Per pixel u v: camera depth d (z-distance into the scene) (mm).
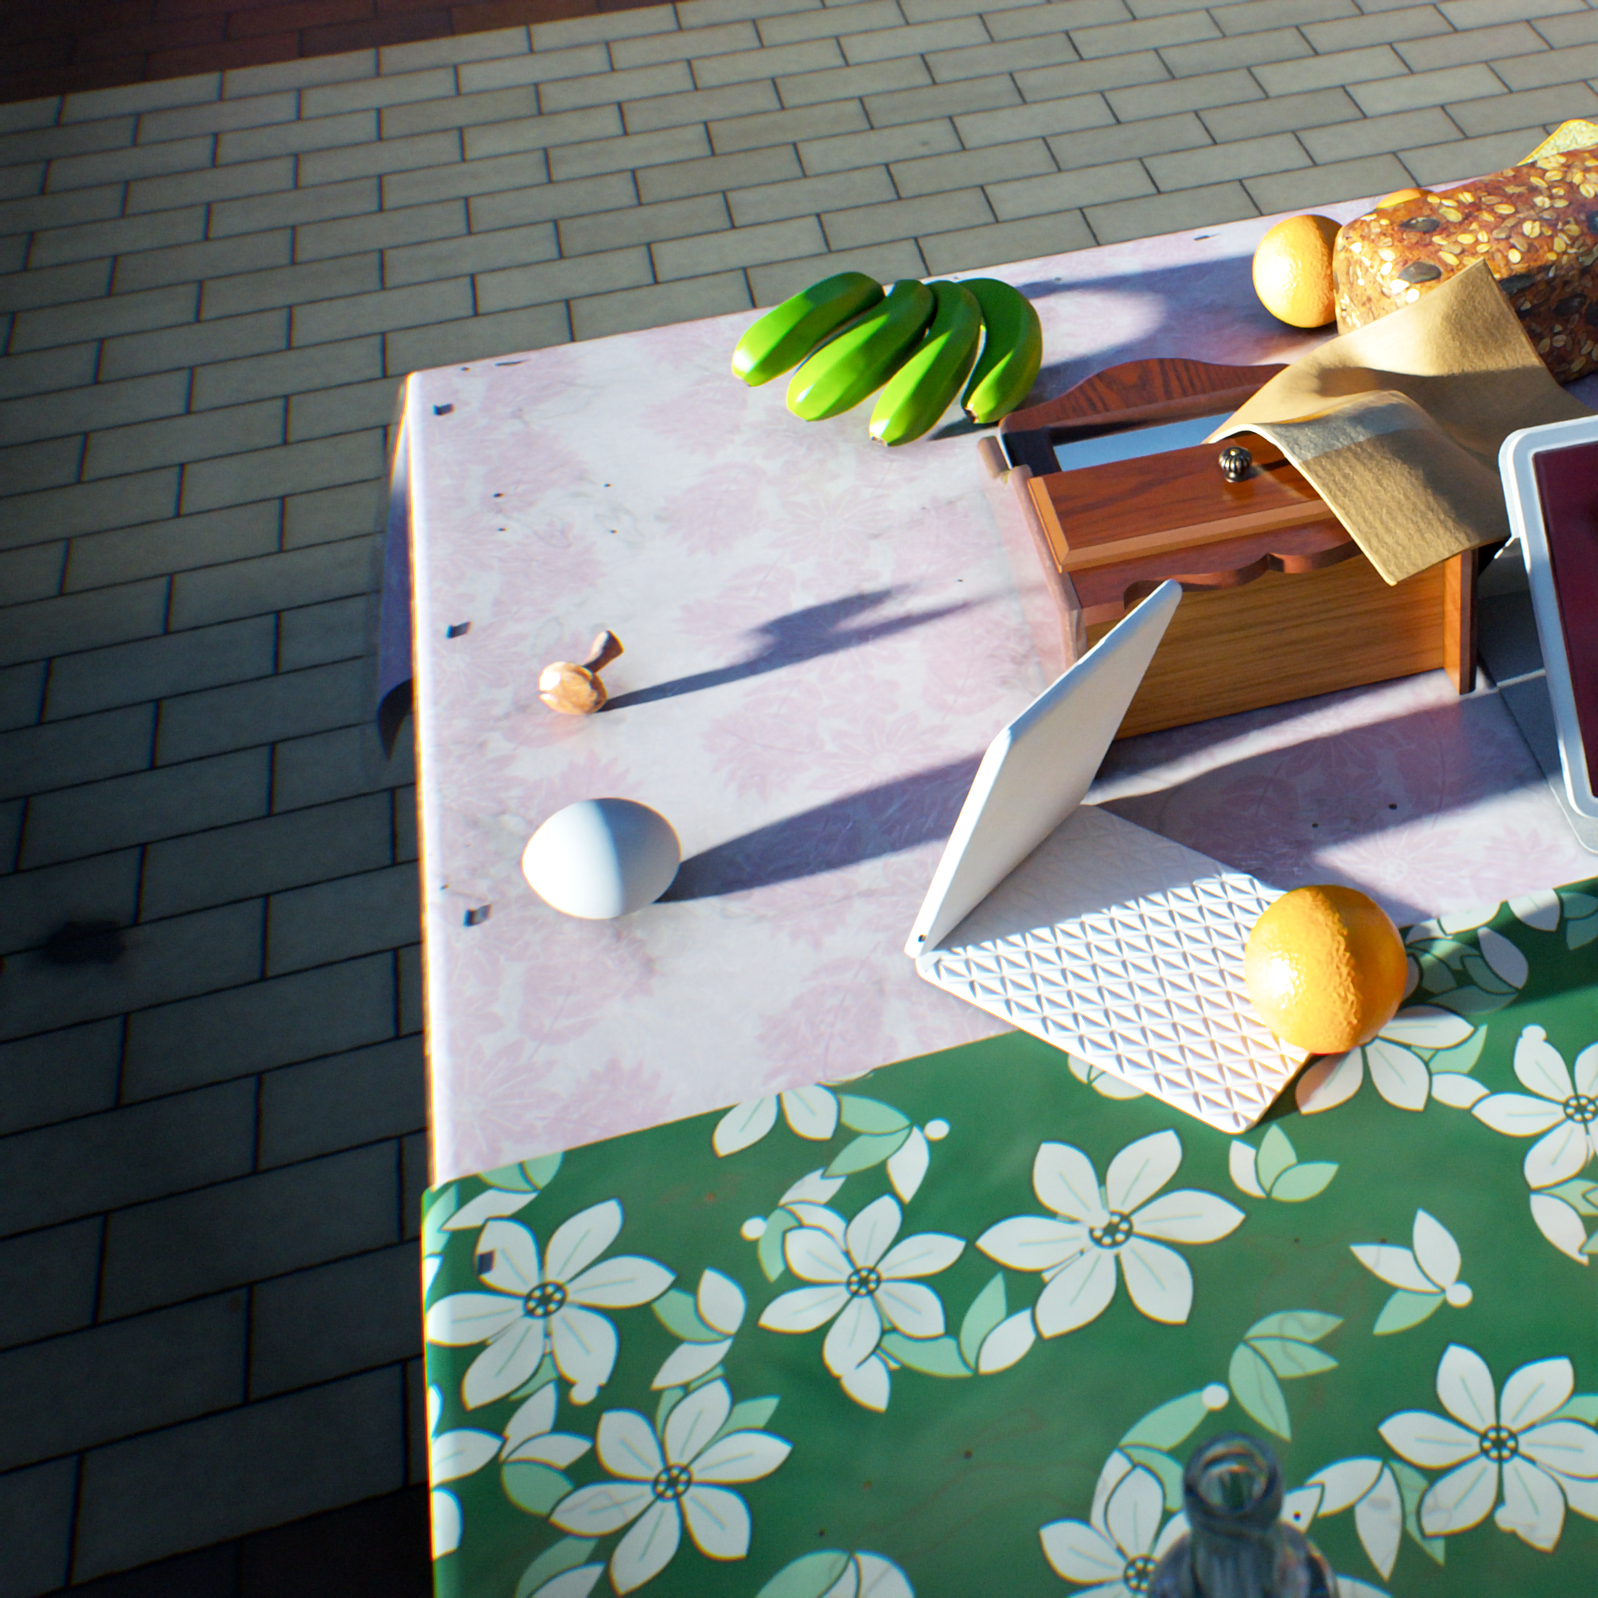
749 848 1297
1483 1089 1149
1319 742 1358
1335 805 1315
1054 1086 1156
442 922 1257
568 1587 954
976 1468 992
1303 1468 989
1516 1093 1146
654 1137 1136
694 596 1480
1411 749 1351
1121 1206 1098
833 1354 1037
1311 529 1315
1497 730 1362
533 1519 978
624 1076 1169
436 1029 1198
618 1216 1100
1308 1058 1165
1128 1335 1042
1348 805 1315
